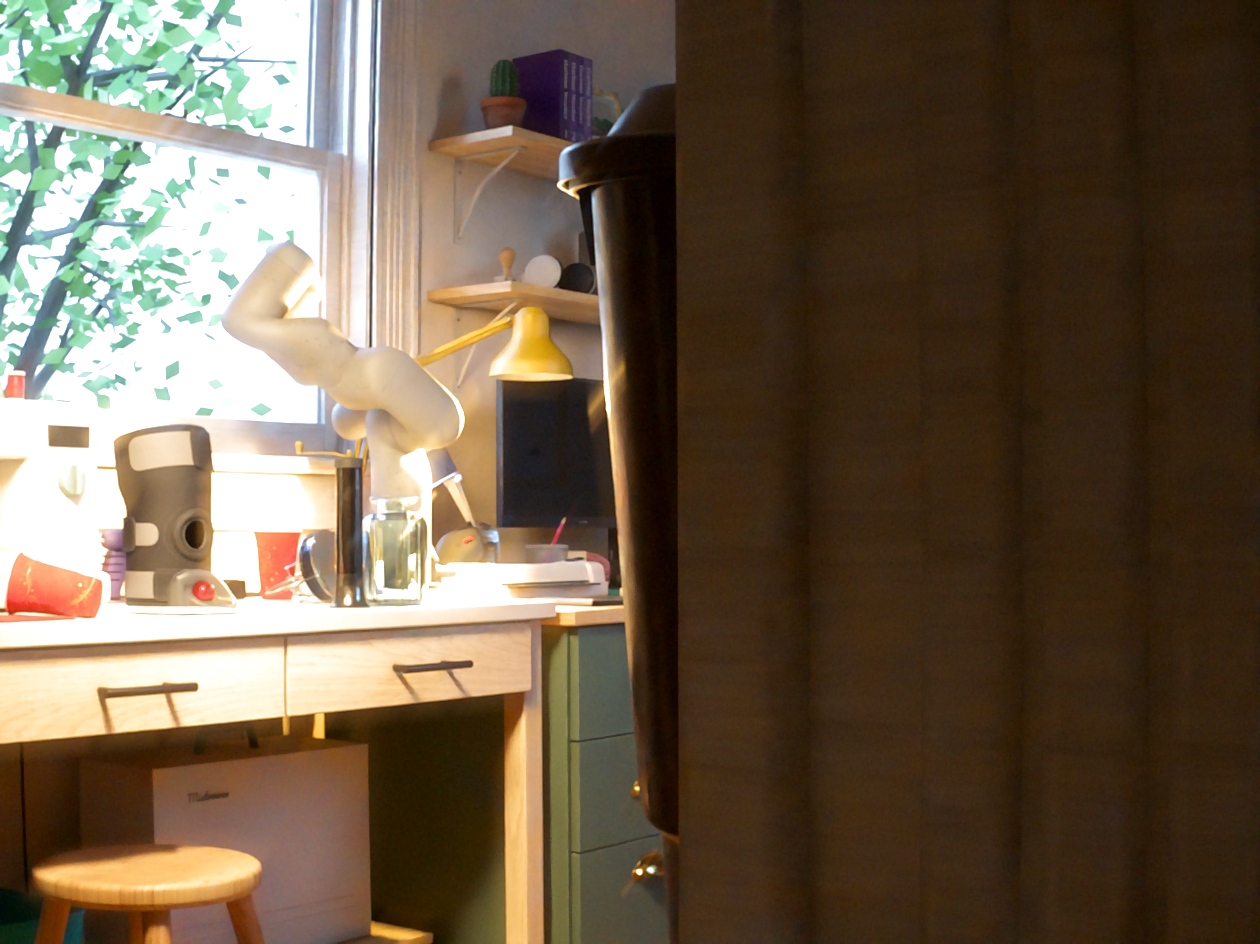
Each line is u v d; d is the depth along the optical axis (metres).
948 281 0.219
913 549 0.225
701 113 0.238
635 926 2.868
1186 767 0.199
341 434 2.936
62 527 2.300
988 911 0.213
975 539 0.216
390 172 3.315
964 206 0.217
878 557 0.227
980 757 0.214
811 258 0.235
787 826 0.230
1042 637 0.214
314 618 2.316
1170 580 0.204
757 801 0.230
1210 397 0.198
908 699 0.224
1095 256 0.207
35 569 2.067
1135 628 0.204
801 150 0.235
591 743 2.785
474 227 3.539
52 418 2.300
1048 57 0.211
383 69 3.297
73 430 2.320
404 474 2.733
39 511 2.272
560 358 2.992
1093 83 0.207
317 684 2.333
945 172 0.219
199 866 2.122
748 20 0.234
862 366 0.230
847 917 0.228
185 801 2.539
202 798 2.565
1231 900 0.194
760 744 0.230
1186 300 0.200
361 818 2.837
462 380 3.501
